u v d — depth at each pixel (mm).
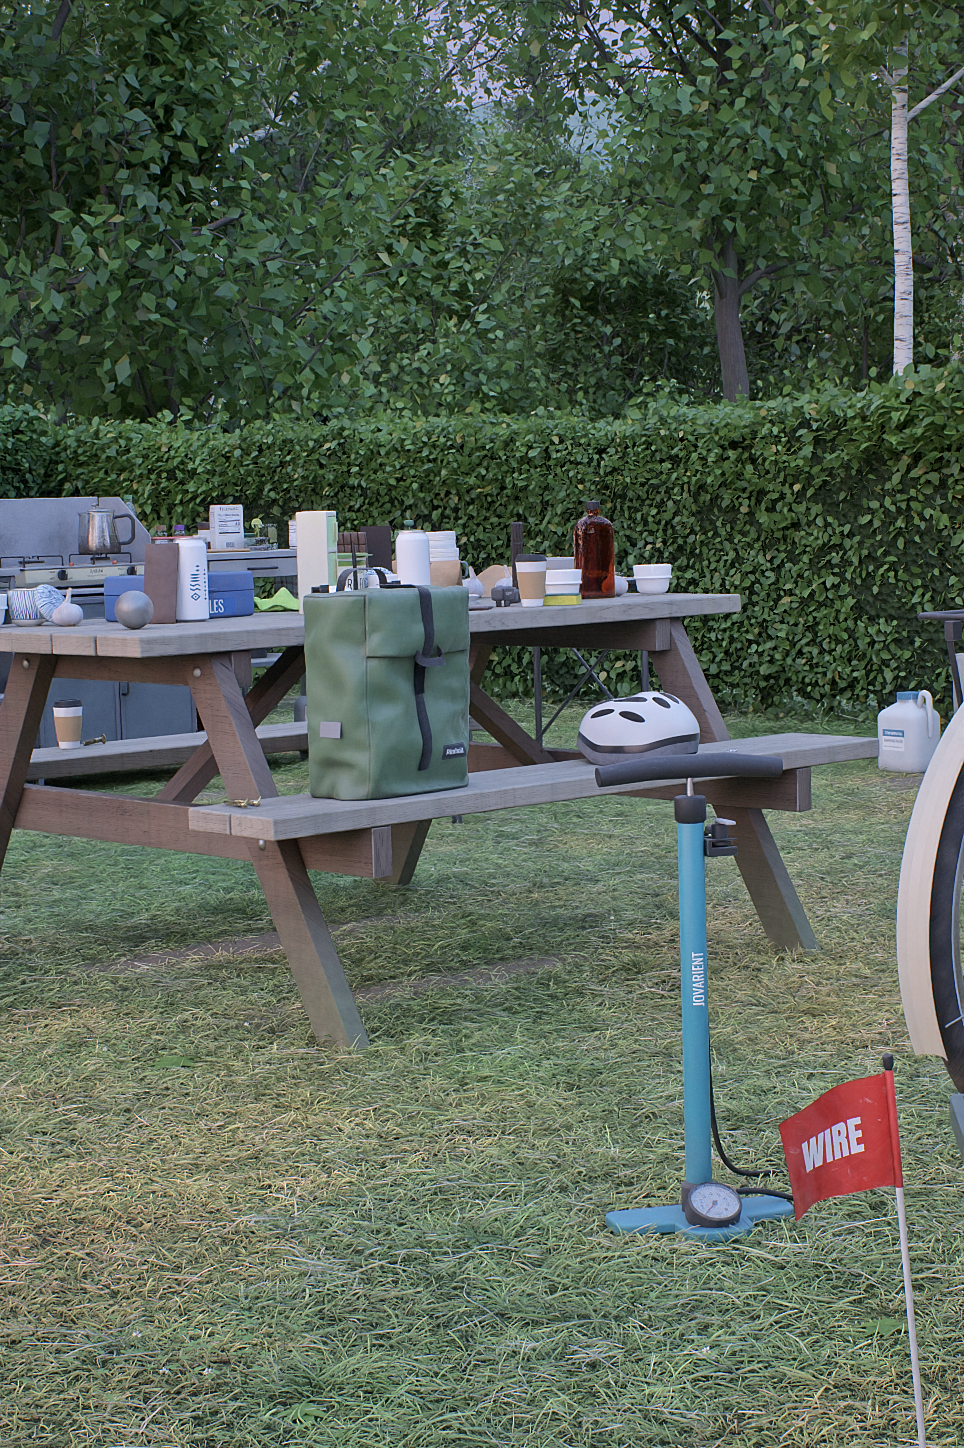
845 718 9988
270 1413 2729
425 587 4757
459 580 5749
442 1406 2732
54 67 19230
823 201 24199
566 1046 4489
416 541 5071
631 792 5593
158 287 17654
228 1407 2752
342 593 4621
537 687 8519
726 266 24263
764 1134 3852
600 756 5025
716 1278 3129
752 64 23041
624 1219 3385
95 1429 2710
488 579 5942
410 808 4542
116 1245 3341
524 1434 2640
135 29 18053
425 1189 3601
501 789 4687
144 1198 3589
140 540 9105
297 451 12357
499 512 11369
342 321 18148
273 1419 2710
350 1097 4193
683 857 3367
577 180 23761
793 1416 2672
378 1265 3251
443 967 5301
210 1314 3083
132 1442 2675
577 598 5356
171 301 17065
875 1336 2900
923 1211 3432
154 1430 2696
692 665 5517
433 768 4649
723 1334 2933
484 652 6012
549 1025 4710
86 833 5166
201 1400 2772
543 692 11372
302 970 4595
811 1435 2627
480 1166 3688
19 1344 2993
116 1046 4617
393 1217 3447
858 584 9930
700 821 3359
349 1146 3839
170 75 18377
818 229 23568
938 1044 3372
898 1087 4150
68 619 5042
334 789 4578
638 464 10661
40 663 5169
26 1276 3267
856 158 23629
